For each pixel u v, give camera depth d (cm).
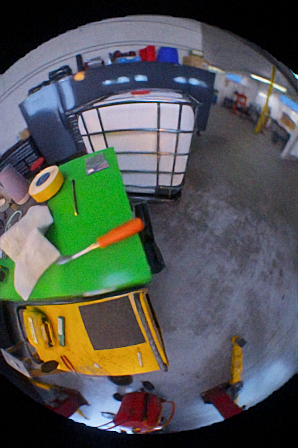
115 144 92.5
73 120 146.8
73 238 29.4
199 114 196.1
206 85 130.5
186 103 54.2
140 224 27.2
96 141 89.3
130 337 39.6
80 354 33.3
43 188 31.6
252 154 233.6
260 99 349.2
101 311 44.9
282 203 162.0
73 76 74.8
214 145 235.2
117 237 26.6
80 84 94.0
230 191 170.8
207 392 42.4
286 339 51.5
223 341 83.3
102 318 43.4
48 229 30.8
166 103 57.0
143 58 86.0
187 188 172.7
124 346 37.4
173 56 76.0
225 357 71.5
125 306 46.2
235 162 207.9
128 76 106.8
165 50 63.9
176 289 116.0
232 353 72.3
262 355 55.2
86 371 28.1
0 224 29.4
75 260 26.8
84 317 43.0
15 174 26.9
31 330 29.8
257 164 213.2
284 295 91.9
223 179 182.5
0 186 27.4
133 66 90.2
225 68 354.8
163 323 100.6
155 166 111.3
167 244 137.7
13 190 28.1
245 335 81.0
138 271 25.8
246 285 110.1
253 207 157.3
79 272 25.6
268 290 101.7
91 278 25.0
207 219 149.9
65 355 31.4
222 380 51.1
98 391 48.6
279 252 122.0
